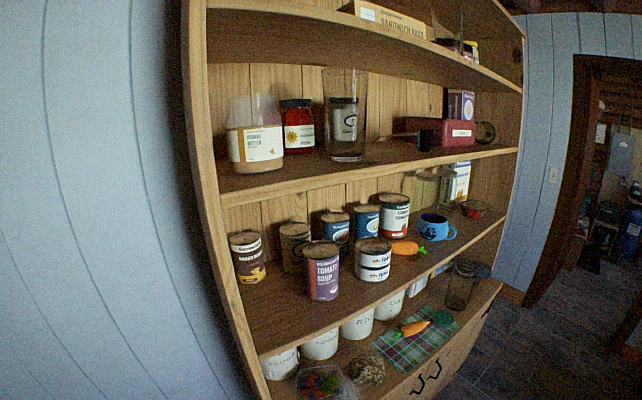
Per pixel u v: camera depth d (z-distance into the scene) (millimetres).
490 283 960
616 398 608
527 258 1656
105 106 367
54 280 368
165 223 503
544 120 1351
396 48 398
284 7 242
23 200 300
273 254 668
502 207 894
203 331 624
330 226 629
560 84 1164
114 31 326
